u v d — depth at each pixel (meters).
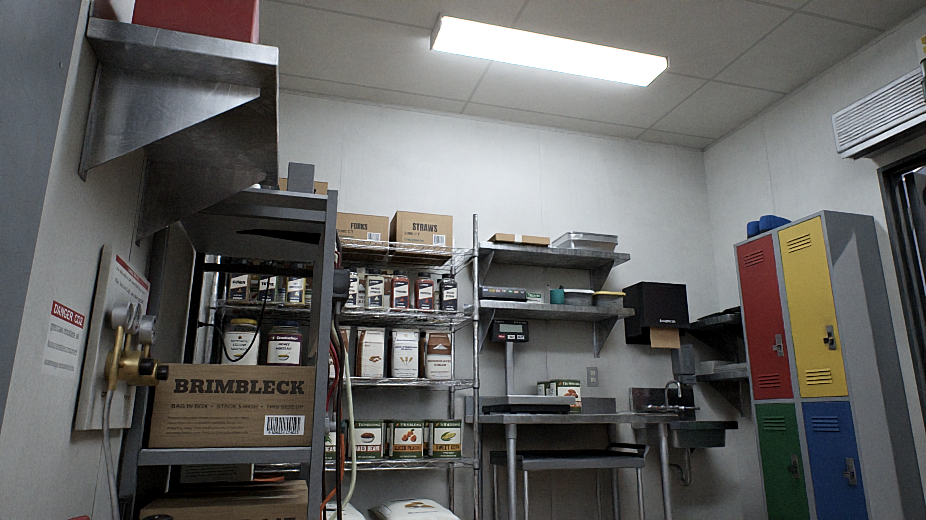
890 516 2.519
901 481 2.579
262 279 2.745
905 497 2.565
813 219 2.883
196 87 1.103
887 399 2.666
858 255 2.826
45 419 0.940
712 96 3.522
